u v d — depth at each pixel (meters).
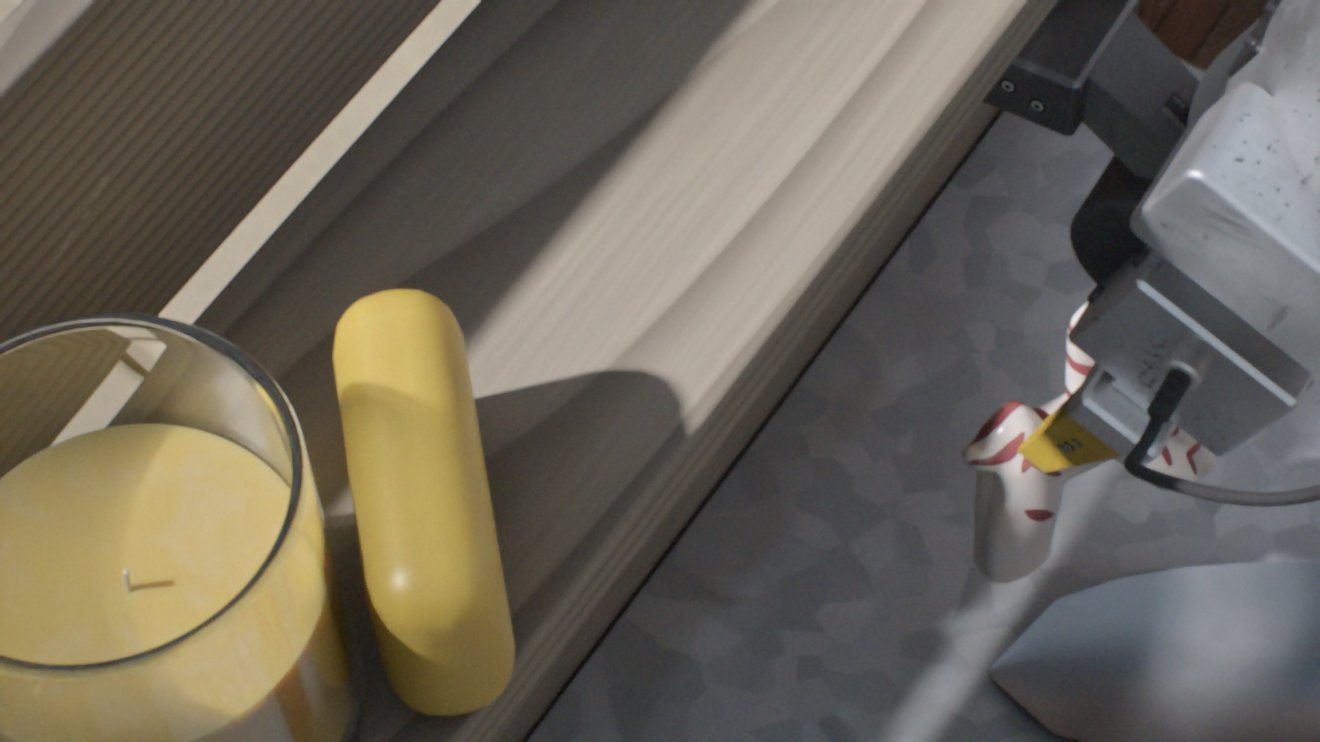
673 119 0.714
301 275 0.693
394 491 0.596
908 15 0.729
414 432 0.602
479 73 0.725
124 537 0.593
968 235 1.112
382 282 0.691
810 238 0.693
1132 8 0.829
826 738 0.999
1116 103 0.820
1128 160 0.836
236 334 0.685
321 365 0.679
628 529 0.655
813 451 1.062
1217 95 0.791
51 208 0.628
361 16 0.705
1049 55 0.818
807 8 0.731
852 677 1.011
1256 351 0.824
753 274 0.688
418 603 0.585
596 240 0.695
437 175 0.708
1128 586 1.007
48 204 0.626
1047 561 1.033
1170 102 0.827
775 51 0.724
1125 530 1.038
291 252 0.697
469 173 0.708
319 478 0.662
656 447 0.663
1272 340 0.776
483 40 0.730
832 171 0.703
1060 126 0.827
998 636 1.017
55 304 0.646
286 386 0.676
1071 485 1.049
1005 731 0.997
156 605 0.584
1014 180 1.125
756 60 0.723
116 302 0.668
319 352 0.681
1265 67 0.767
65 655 0.578
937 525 1.043
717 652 1.019
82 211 0.639
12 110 0.600
